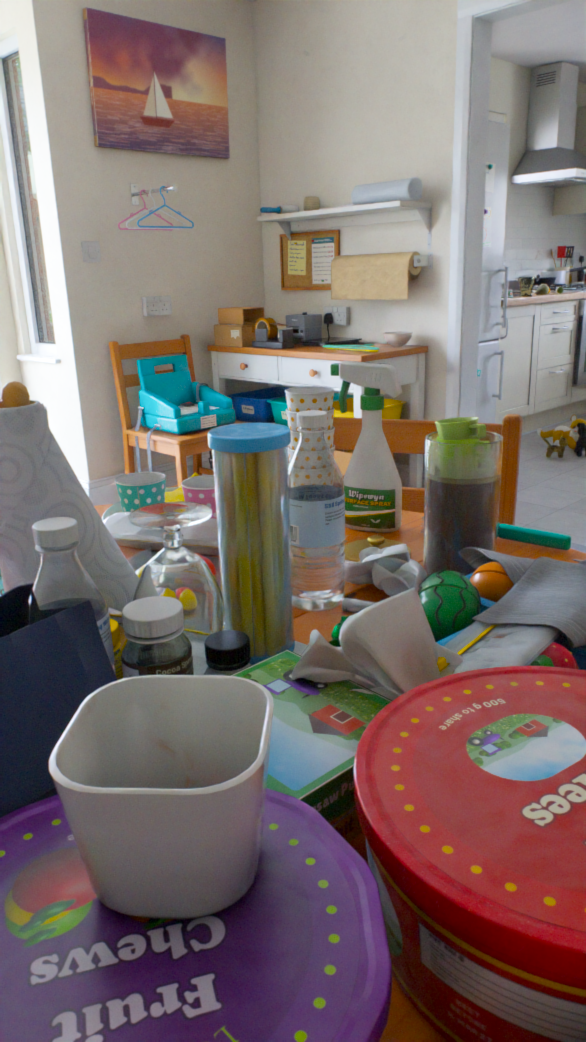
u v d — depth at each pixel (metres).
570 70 5.220
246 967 0.297
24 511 0.656
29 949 0.308
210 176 3.676
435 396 3.432
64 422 3.587
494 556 0.783
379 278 3.351
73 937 0.313
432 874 0.334
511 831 0.358
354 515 1.071
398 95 3.201
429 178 3.190
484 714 0.453
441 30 2.996
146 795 0.287
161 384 3.517
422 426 1.503
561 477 4.159
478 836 0.356
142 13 3.273
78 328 3.364
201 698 0.369
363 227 3.492
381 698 0.547
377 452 1.038
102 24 3.117
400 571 0.870
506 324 4.697
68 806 0.299
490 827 0.361
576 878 0.329
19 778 0.403
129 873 0.305
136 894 0.310
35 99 3.099
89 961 0.302
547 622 0.635
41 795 0.413
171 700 0.370
